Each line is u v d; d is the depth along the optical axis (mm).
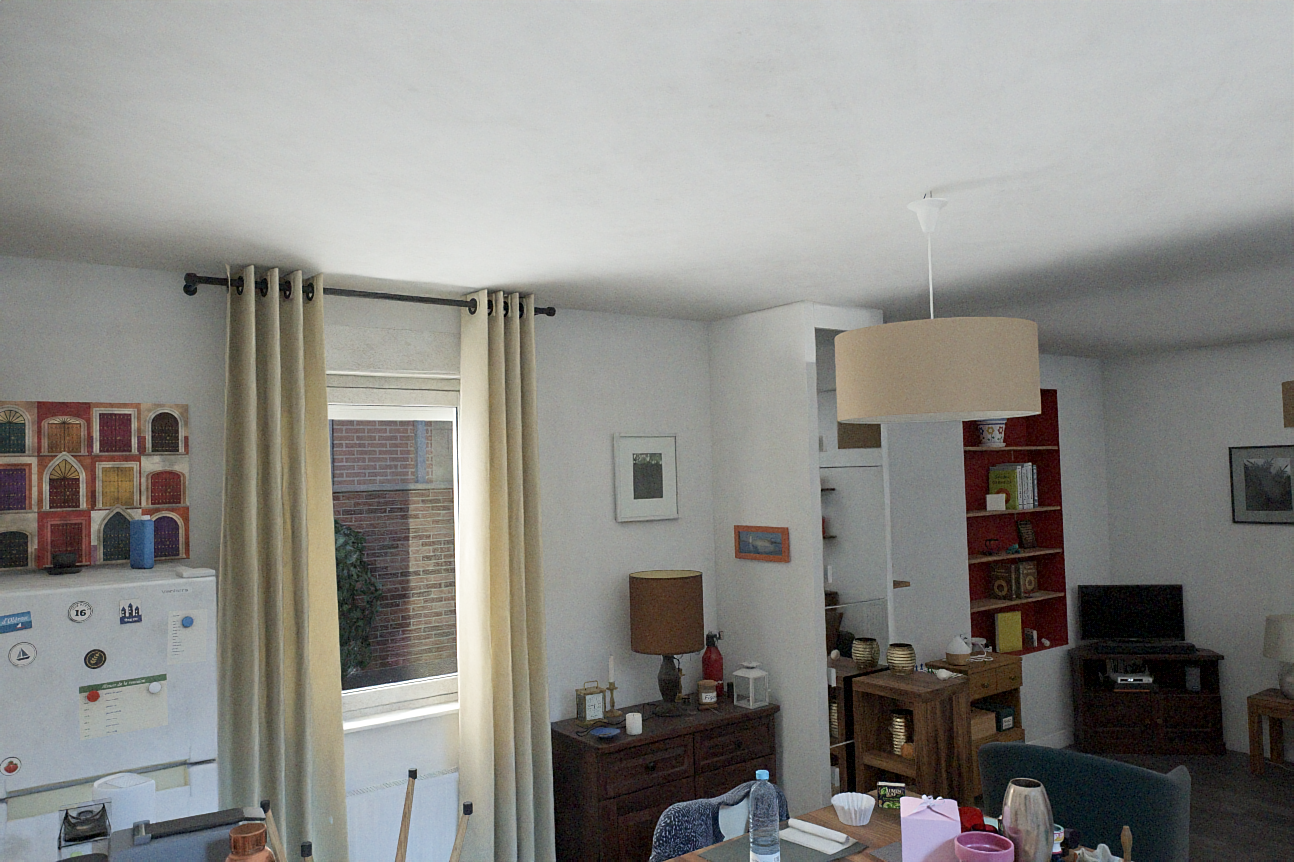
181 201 2338
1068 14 1489
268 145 1967
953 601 5467
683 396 4349
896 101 1825
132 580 2502
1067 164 2242
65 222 2493
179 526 3055
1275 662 5707
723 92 1758
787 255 3116
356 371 3444
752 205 2515
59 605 2341
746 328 4237
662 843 2753
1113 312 4515
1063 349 5954
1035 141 2075
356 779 3372
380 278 3294
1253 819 4757
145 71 1601
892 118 1914
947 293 3890
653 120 1888
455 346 3670
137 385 3020
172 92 1689
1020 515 6323
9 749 2267
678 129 1942
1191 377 6098
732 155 2111
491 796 3395
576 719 3790
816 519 3931
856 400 2314
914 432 5331
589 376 4047
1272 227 2919
